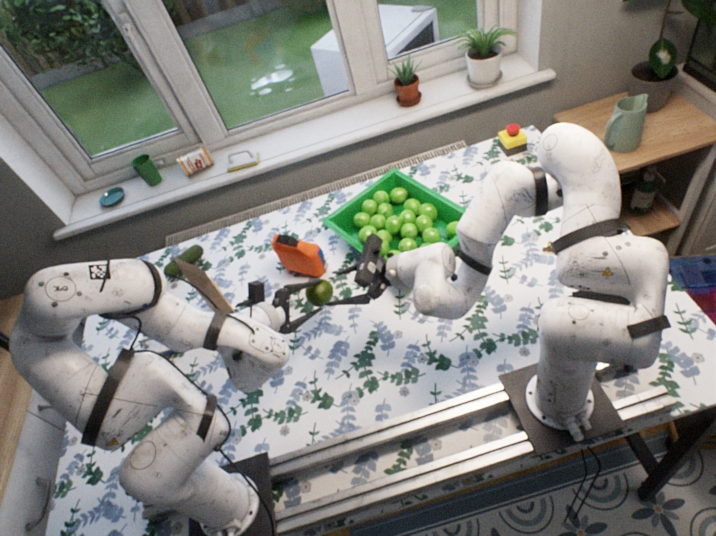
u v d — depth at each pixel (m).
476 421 1.009
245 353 0.885
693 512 1.543
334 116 1.802
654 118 1.682
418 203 1.405
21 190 1.602
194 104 1.691
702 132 1.588
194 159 1.716
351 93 1.807
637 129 1.538
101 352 1.368
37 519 1.314
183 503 0.778
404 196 1.453
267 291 1.376
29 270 1.849
